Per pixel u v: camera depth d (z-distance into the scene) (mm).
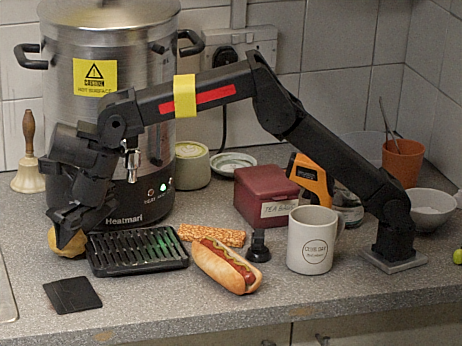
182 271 1970
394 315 1967
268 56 2271
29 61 1967
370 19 2304
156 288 1924
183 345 1925
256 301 1878
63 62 1950
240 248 2032
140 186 2046
